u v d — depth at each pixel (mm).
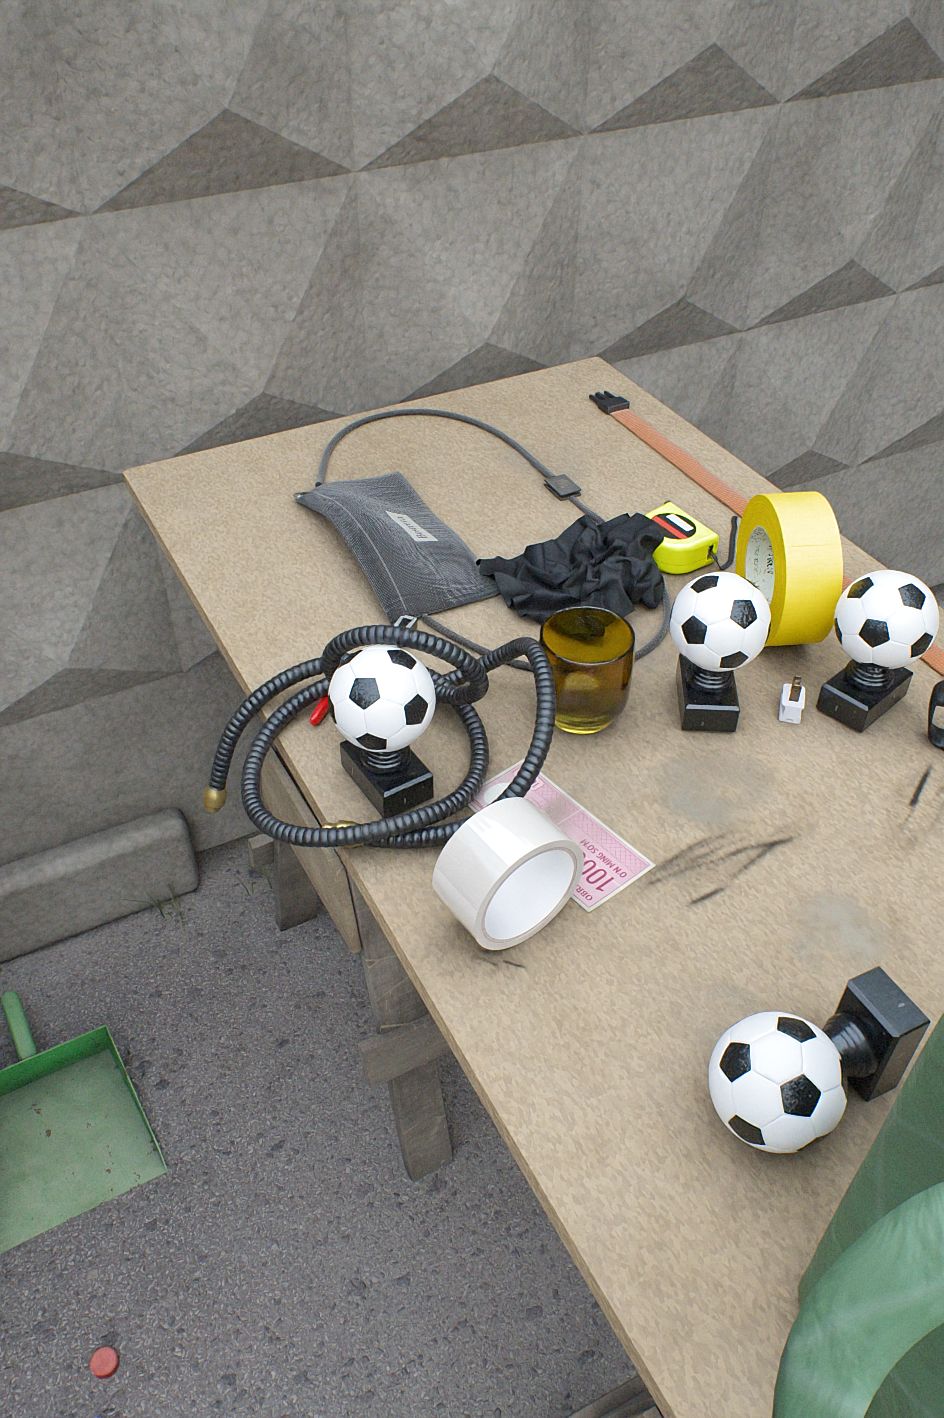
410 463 1296
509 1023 763
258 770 933
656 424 1363
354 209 1304
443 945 809
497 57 1244
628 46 1329
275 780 1345
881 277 1732
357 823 870
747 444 1821
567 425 1361
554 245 1443
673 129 1432
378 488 1244
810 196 1576
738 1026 688
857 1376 362
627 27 1316
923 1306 355
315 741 962
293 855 1580
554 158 1379
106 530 1392
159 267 1234
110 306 1243
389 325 1406
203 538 1184
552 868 817
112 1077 1572
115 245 1204
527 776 855
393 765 888
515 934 803
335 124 1234
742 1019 698
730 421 1784
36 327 1206
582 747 957
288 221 1272
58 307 1208
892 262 1730
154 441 1356
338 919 1283
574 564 1097
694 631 907
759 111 1475
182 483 1263
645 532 1111
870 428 1946
